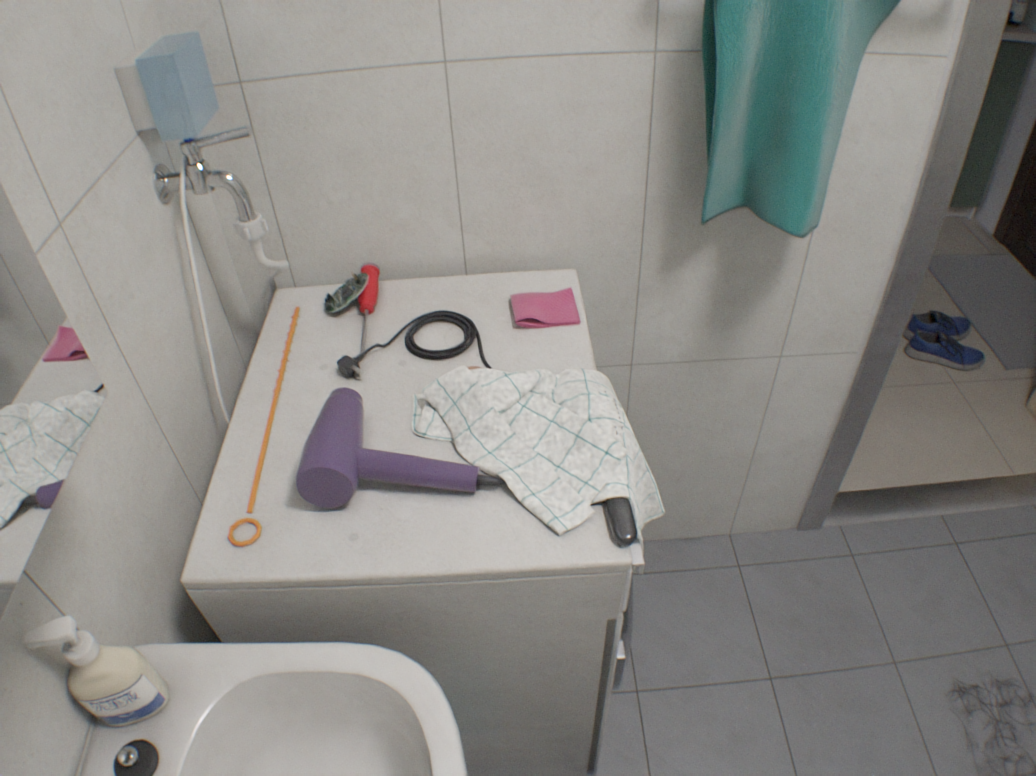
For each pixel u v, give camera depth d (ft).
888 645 4.977
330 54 3.147
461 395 3.006
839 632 5.099
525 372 3.065
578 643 2.923
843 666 4.896
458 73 3.235
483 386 2.991
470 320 3.544
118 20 2.626
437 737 2.179
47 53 2.158
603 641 2.919
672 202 3.731
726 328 4.331
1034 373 7.020
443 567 2.540
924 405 6.781
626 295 4.145
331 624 2.765
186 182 3.011
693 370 4.563
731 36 2.815
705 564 5.644
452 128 3.424
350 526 2.696
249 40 3.078
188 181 3.010
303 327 3.642
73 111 2.334
